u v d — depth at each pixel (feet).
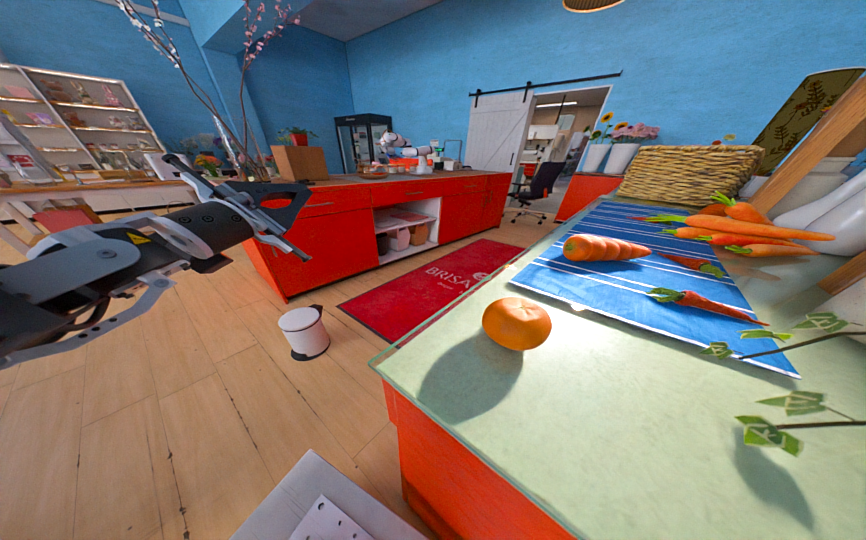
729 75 7.693
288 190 0.947
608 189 9.528
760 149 2.450
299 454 2.550
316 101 16.571
